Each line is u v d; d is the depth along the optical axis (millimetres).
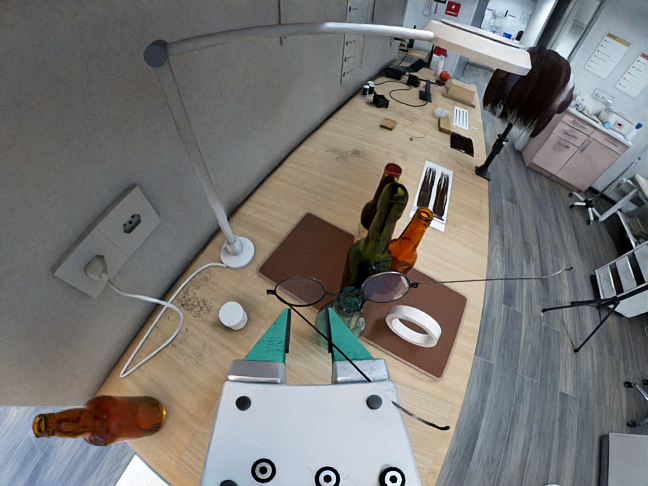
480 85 4025
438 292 470
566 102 370
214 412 341
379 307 454
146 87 250
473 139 844
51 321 232
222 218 408
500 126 2873
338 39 643
